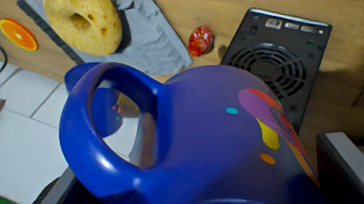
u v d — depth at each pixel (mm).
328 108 477
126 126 739
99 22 426
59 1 426
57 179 116
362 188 82
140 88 161
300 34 372
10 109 779
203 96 142
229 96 141
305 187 101
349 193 89
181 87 155
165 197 93
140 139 142
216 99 138
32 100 792
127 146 710
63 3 424
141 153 126
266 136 118
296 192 95
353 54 395
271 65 348
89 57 567
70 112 111
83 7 415
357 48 387
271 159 106
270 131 123
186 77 164
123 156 696
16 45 743
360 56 393
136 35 498
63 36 481
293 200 91
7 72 845
